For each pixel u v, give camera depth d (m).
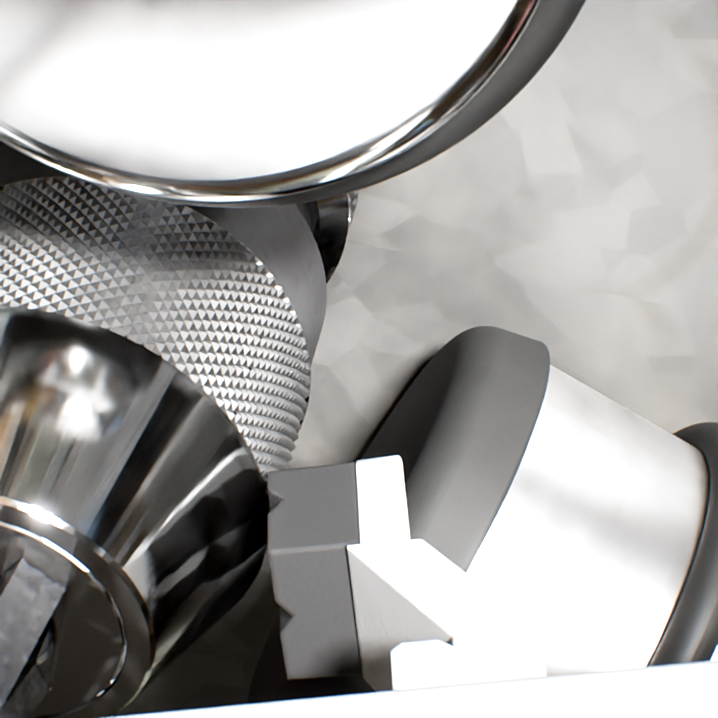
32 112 0.161
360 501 0.186
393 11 0.149
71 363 0.182
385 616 0.177
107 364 0.183
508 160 0.251
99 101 0.159
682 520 0.230
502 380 0.230
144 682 0.187
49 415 0.179
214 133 0.159
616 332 0.266
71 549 0.176
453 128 0.163
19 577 0.177
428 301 0.268
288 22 0.151
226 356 0.195
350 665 0.189
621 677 0.148
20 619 0.176
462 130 0.164
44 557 0.177
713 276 0.257
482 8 0.148
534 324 0.267
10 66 0.158
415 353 0.274
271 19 0.151
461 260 0.262
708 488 0.237
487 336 0.241
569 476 0.226
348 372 0.278
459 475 0.220
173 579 0.183
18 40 0.156
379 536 0.180
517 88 0.161
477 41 0.150
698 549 0.226
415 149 0.165
